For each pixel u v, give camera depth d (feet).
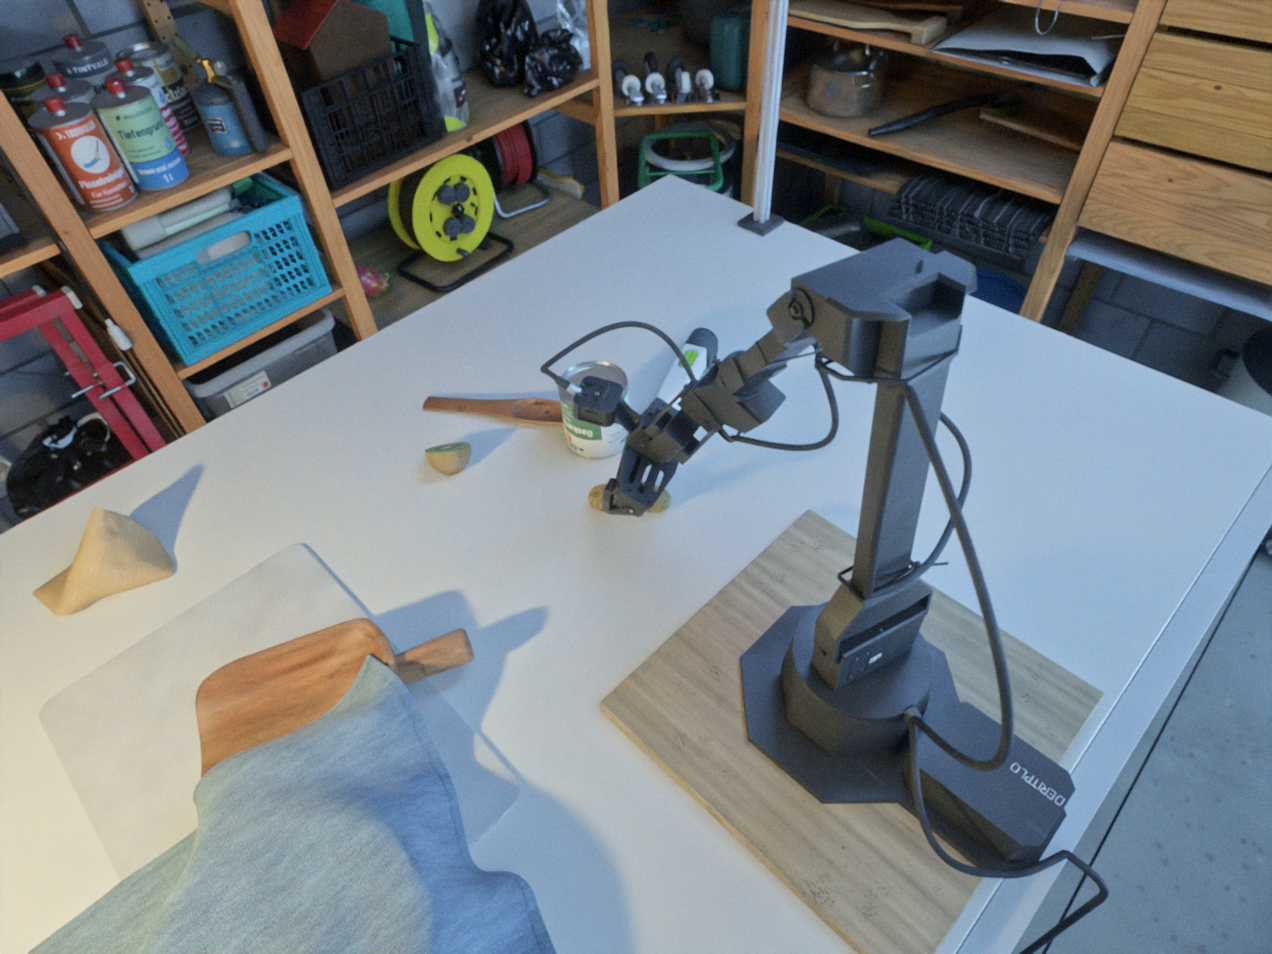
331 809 2.175
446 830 2.291
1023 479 3.194
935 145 6.198
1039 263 5.943
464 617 2.892
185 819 2.435
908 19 6.034
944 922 2.092
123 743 2.617
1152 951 4.512
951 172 6.348
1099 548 2.946
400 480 3.383
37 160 4.174
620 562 3.022
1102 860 4.841
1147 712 2.521
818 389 3.630
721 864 2.272
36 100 4.506
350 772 2.338
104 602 3.030
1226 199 4.887
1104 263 5.660
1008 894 2.191
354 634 2.677
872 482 1.825
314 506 3.308
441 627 2.868
